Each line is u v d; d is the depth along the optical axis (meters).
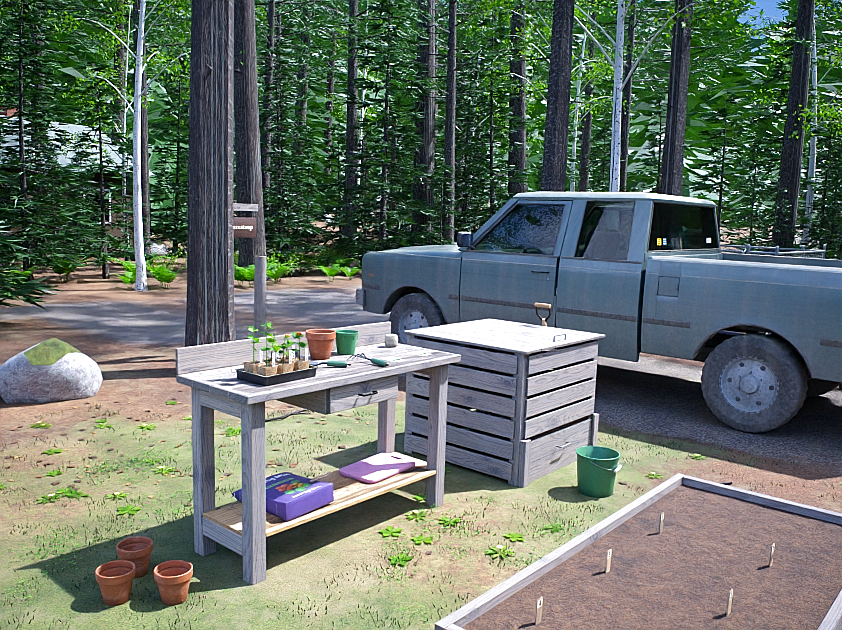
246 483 3.119
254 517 3.125
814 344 5.326
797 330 5.393
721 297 5.744
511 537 3.731
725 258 7.420
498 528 3.836
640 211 6.305
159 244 23.797
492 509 4.086
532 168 42.842
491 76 21.013
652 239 7.665
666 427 5.837
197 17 6.739
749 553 2.716
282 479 3.586
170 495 4.124
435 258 7.631
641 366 8.303
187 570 3.048
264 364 3.248
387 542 3.629
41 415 5.591
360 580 3.239
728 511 3.115
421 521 3.895
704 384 5.905
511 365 4.385
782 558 2.672
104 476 4.373
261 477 3.131
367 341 4.219
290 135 35.832
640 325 6.284
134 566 2.994
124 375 7.036
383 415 4.284
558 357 4.619
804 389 5.499
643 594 2.398
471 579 3.280
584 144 38.316
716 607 2.326
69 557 3.336
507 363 4.403
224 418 5.701
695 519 3.025
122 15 19.304
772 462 5.012
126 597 2.965
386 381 3.631
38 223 14.815
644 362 8.548
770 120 49.237
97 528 3.656
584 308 6.541
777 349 5.516
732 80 43.710
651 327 6.148
